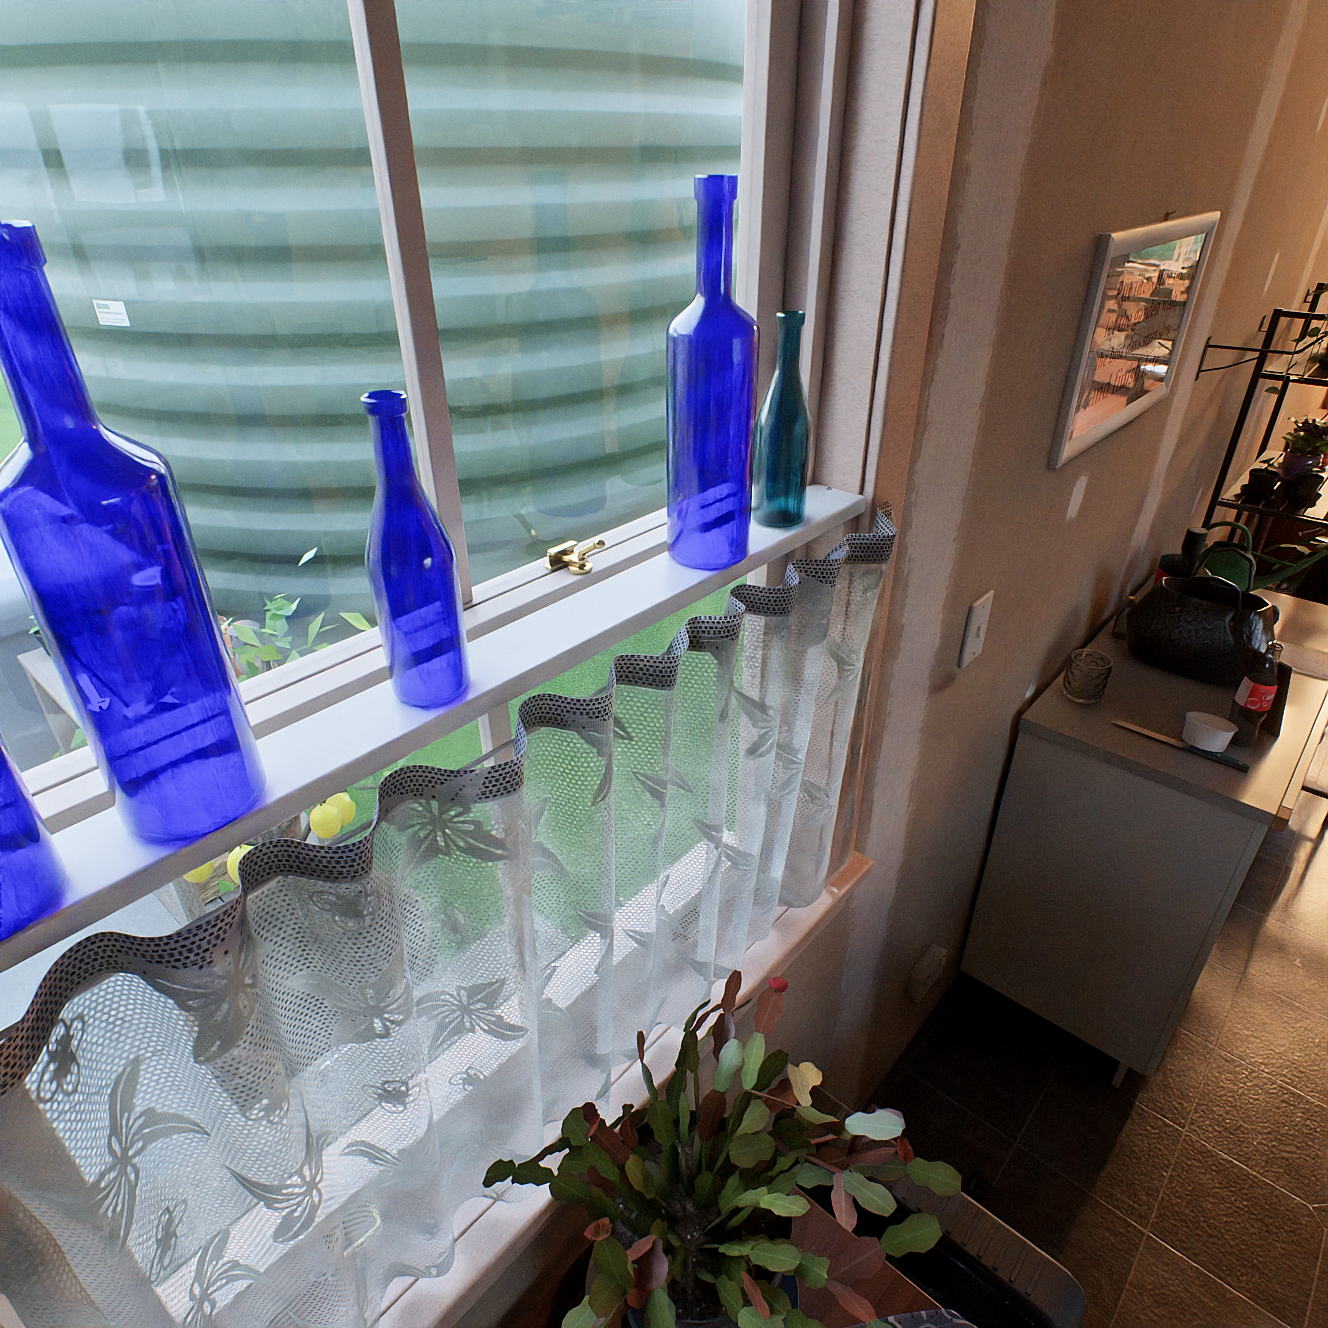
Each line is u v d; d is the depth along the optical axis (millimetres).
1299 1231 1692
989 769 1747
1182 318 1649
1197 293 1640
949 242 887
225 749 547
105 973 438
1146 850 1675
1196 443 2217
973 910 2094
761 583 983
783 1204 735
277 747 536
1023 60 874
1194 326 1784
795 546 836
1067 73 958
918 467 1013
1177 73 1216
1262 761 1602
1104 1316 1571
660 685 670
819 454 934
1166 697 1789
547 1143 902
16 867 447
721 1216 816
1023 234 1014
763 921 1088
